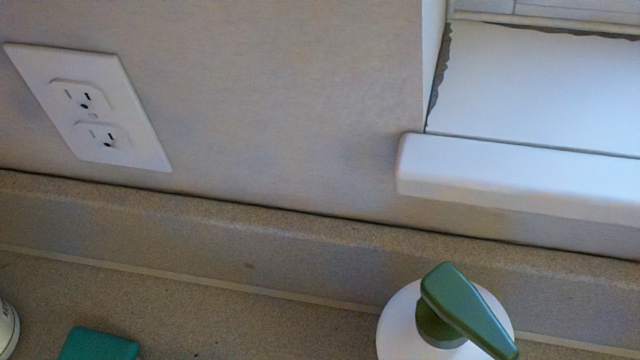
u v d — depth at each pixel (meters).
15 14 0.424
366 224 0.524
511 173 0.408
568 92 0.431
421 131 0.431
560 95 0.431
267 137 0.471
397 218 0.518
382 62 0.390
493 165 0.412
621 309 0.508
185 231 0.559
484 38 0.458
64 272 0.645
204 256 0.588
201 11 0.388
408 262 0.520
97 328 0.615
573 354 0.564
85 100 0.468
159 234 0.573
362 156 0.465
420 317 0.412
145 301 0.623
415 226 0.521
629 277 0.484
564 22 0.453
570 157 0.410
